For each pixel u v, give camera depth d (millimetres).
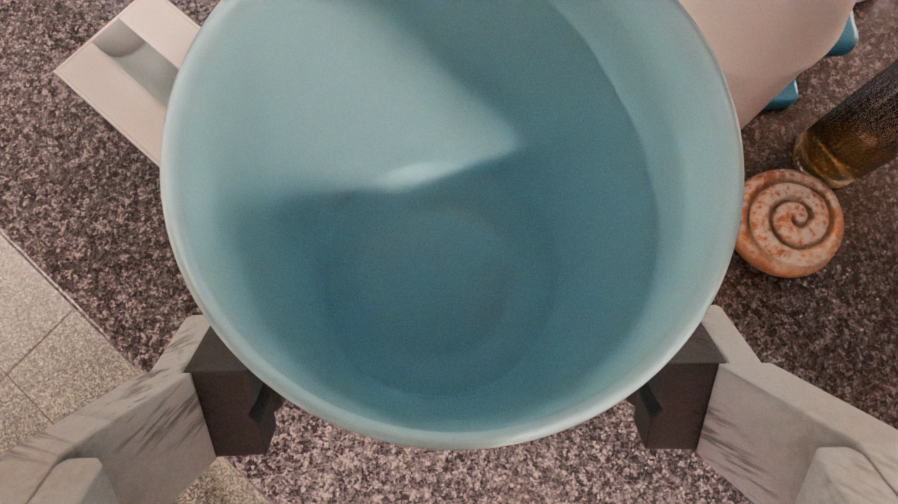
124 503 82
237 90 84
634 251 101
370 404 86
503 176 159
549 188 143
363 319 164
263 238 106
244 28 78
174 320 362
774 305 361
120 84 348
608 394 64
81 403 1227
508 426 65
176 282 368
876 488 65
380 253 169
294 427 346
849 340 355
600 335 99
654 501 334
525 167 146
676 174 86
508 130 135
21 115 399
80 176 387
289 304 115
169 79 370
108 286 368
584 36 93
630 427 344
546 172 139
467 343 164
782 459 80
